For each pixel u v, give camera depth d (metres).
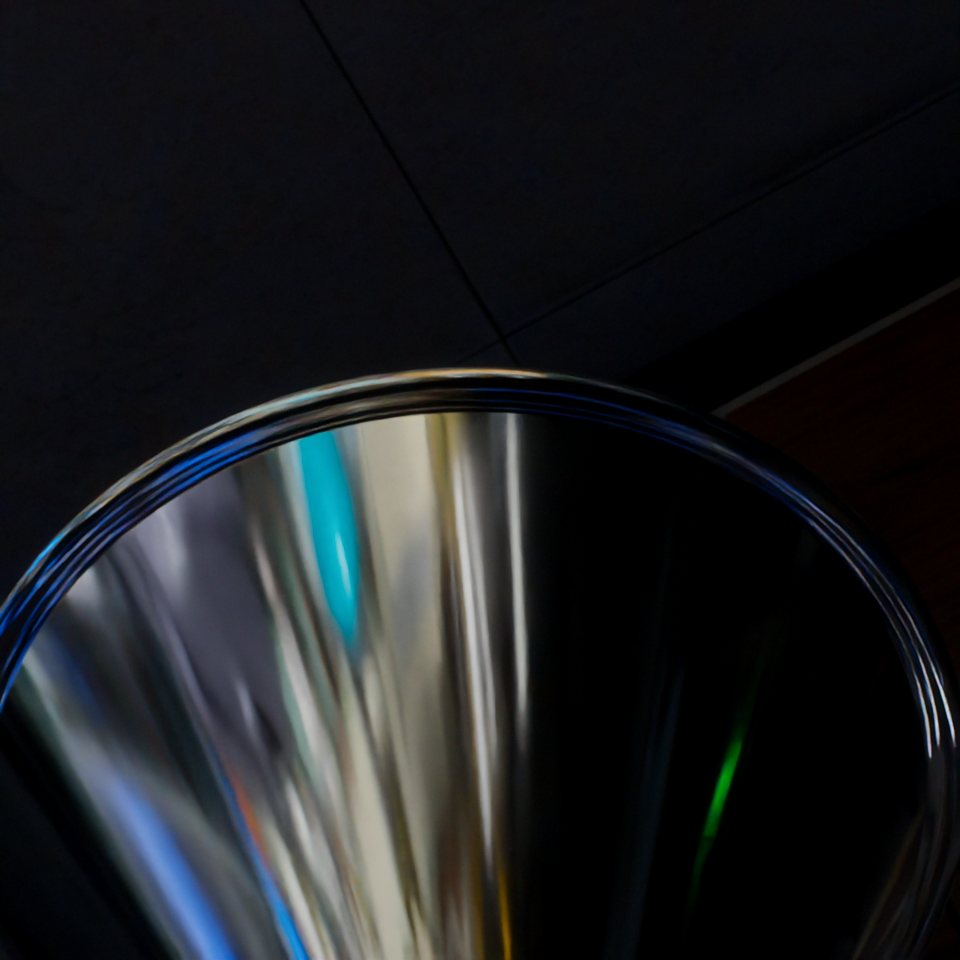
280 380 1.660
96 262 1.553
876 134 1.678
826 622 0.129
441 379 0.126
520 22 1.532
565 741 0.119
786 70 1.619
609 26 1.555
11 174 1.492
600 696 0.120
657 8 1.557
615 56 1.571
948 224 1.727
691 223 1.680
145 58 1.469
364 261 1.616
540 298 1.682
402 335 1.666
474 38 1.530
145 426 1.650
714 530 0.127
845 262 1.740
